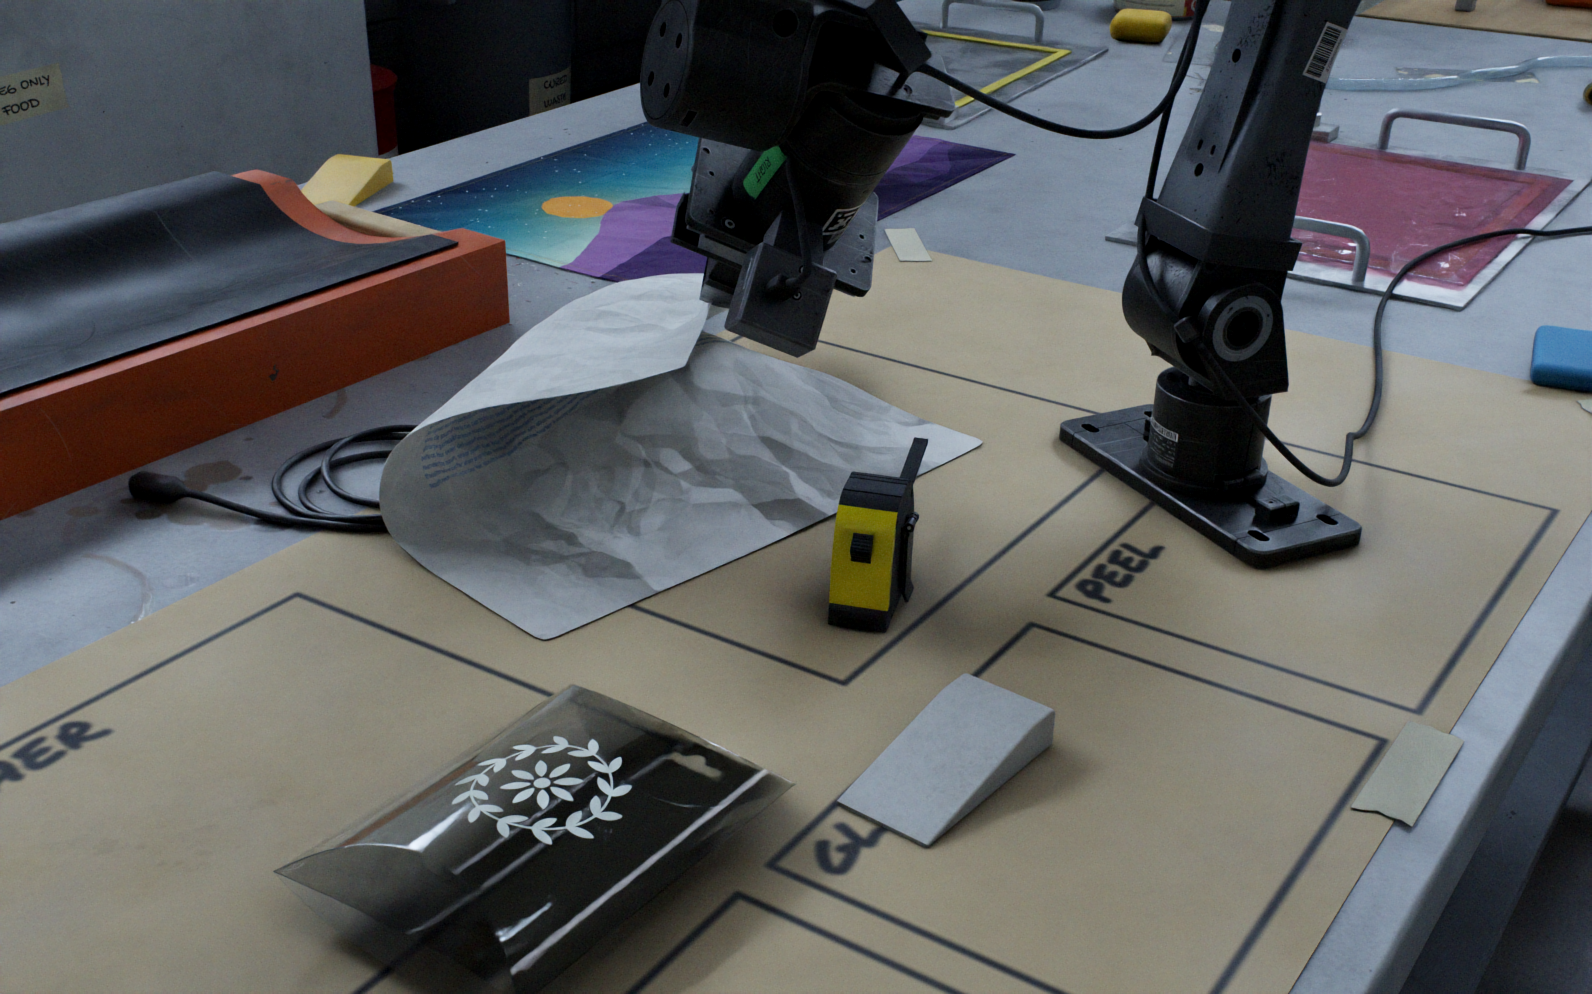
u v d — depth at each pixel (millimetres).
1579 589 978
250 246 1294
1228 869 753
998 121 1809
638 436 1045
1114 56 2067
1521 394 1211
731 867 744
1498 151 1736
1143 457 1068
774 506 1023
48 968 686
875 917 718
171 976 682
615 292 1108
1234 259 976
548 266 1394
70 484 1029
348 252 1273
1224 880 746
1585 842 2284
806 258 842
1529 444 1140
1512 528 1037
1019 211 1550
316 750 811
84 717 831
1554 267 1442
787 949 700
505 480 1027
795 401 1107
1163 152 1720
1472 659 908
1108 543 1008
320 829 761
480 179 1585
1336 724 852
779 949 700
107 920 709
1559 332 1271
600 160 1649
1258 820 783
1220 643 914
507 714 840
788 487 1039
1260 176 962
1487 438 1147
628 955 695
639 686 864
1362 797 799
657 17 854
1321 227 1395
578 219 1494
